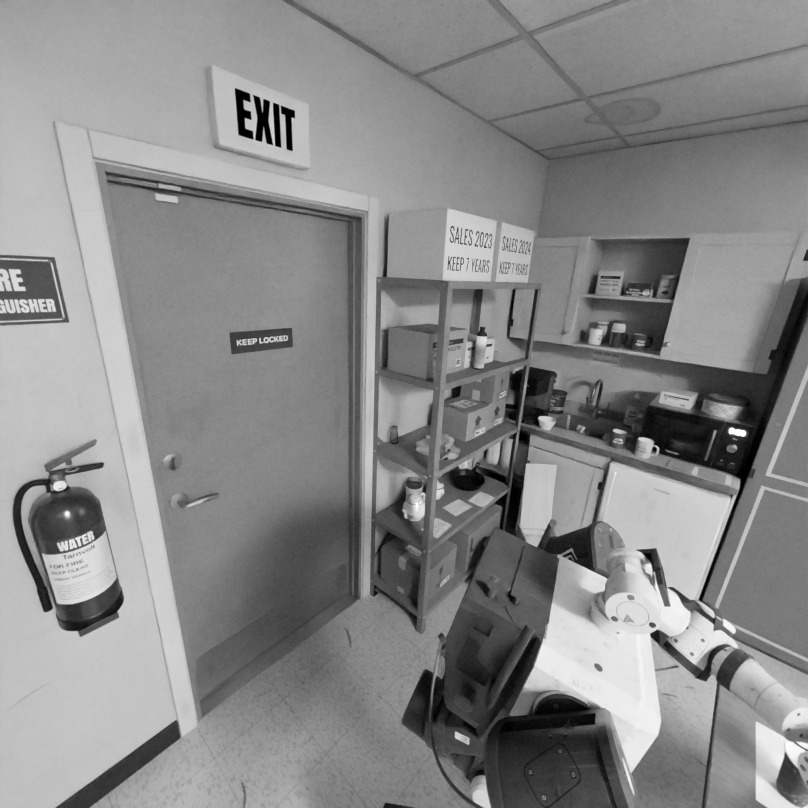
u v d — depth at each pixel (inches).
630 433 94.85
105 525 42.87
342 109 56.64
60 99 35.59
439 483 92.27
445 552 86.35
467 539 89.77
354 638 80.24
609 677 20.64
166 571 53.42
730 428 77.18
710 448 78.71
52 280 38.08
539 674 21.07
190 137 43.70
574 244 93.81
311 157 54.91
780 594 76.06
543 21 49.26
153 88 40.28
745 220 82.34
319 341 67.26
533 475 91.12
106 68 37.33
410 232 63.54
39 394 39.51
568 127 82.97
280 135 49.22
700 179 85.68
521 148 94.05
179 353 51.06
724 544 80.20
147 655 54.94
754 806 32.58
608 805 15.46
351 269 67.50
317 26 51.09
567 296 97.64
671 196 89.59
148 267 46.20
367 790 56.82
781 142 76.65
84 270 39.47
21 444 39.43
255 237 54.71
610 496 89.22
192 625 62.41
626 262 97.53
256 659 74.54
